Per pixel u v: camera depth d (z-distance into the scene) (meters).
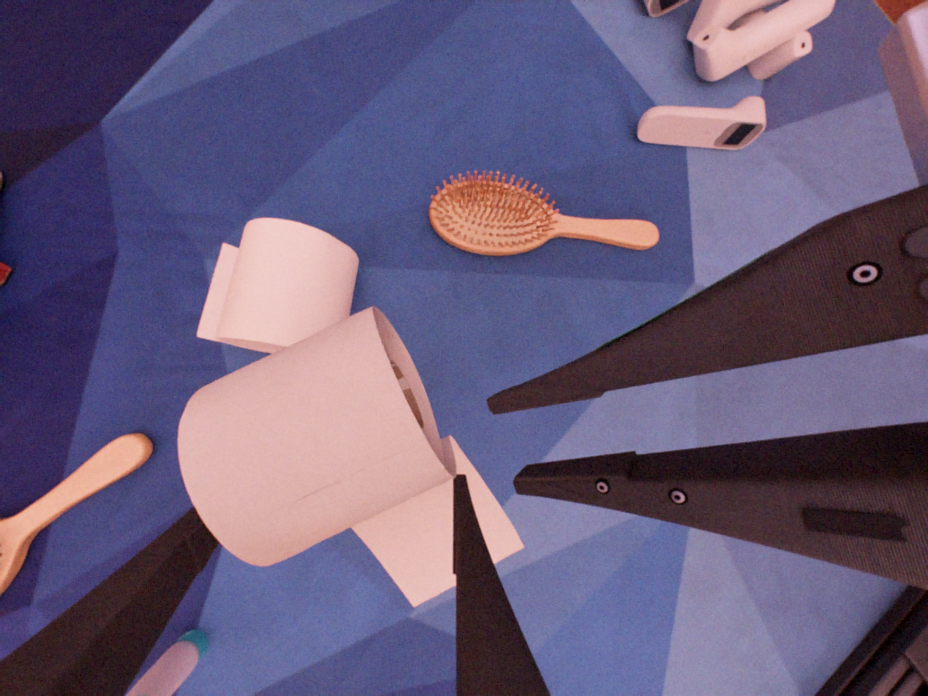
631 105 0.433
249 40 0.390
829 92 0.468
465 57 0.416
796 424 0.406
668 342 0.074
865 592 0.391
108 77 0.369
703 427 0.394
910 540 0.059
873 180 0.459
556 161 0.413
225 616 0.323
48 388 0.329
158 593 0.101
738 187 0.435
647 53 0.444
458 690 0.076
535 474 0.103
